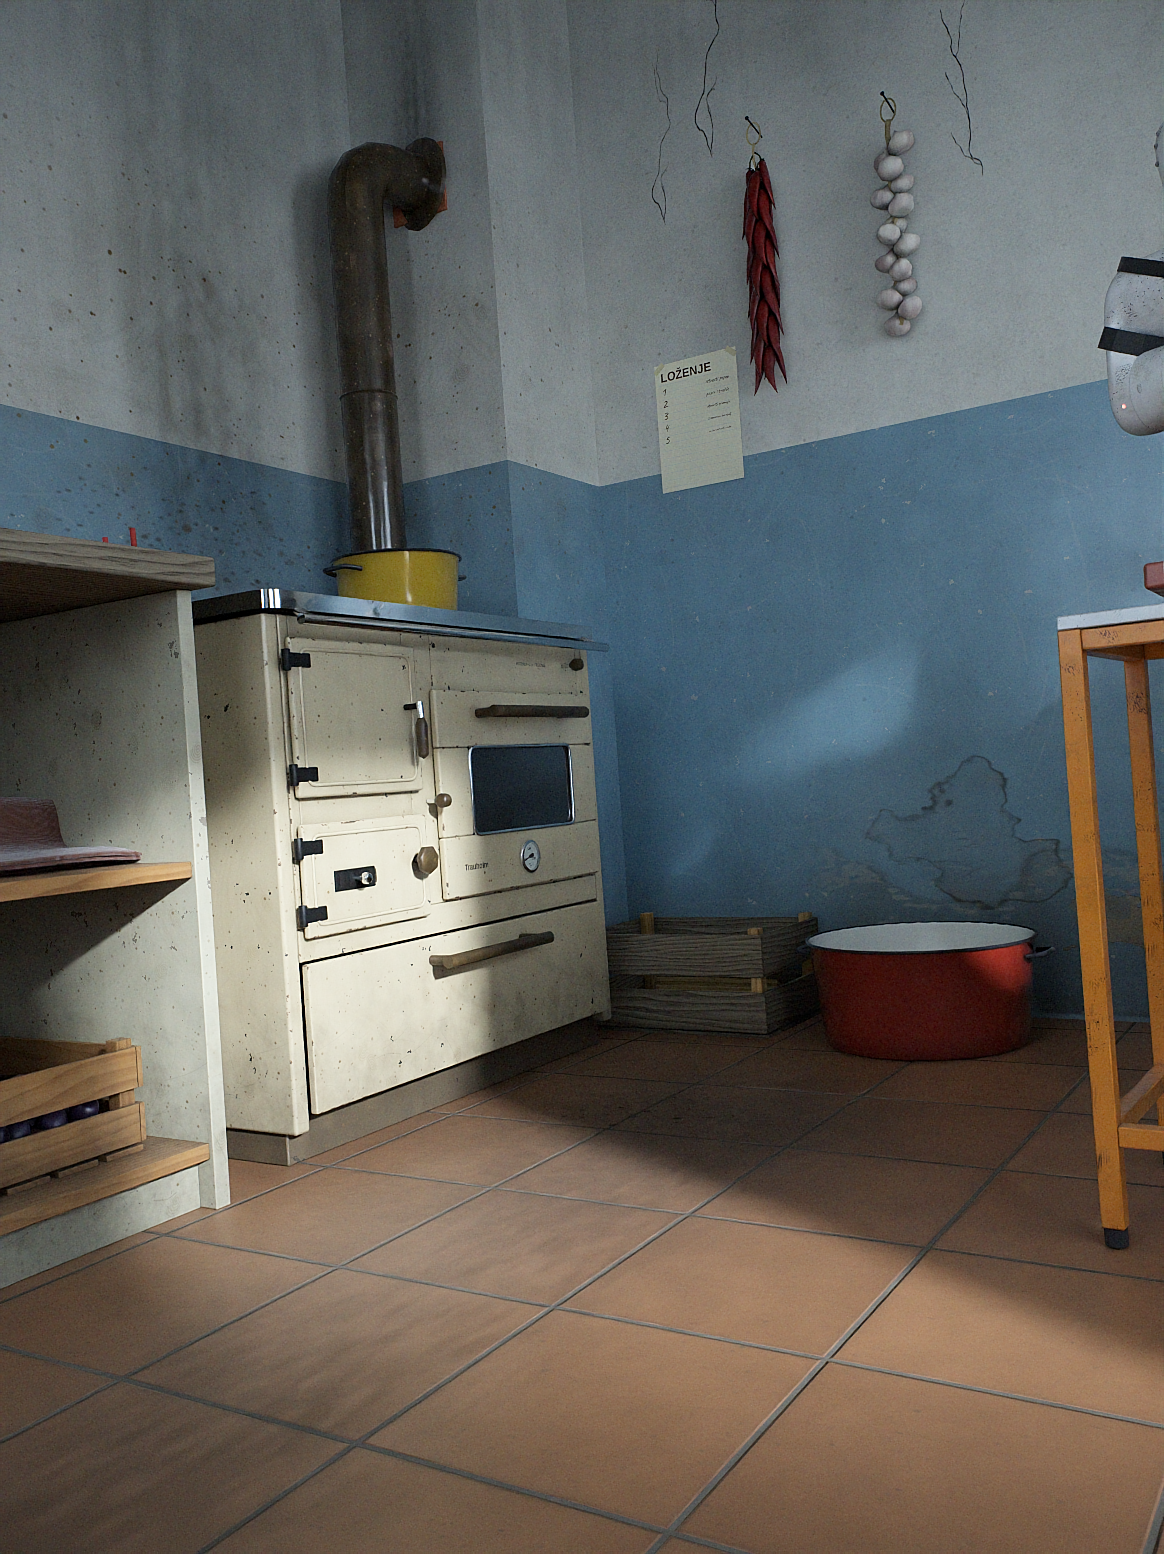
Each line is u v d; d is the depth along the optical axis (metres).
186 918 1.781
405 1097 2.171
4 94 2.290
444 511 2.940
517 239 2.931
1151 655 1.663
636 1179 1.768
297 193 2.890
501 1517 0.982
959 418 2.702
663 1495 0.996
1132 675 1.675
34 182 2.328
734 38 2.943
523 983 2.403
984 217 2.664
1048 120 2.594
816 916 2.902
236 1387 1.230
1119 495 2.544
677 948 2.715
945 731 2.736
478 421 2.883
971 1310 1.287
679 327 3.037
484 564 2.886
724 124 2.962
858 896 2.849
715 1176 1.758
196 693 1.788
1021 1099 2.044
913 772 2.775
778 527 2.921
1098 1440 1.036
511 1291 1.410
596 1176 1.793
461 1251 1.542
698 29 2.990
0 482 2.231
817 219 2.852
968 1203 1.590
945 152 2.702
